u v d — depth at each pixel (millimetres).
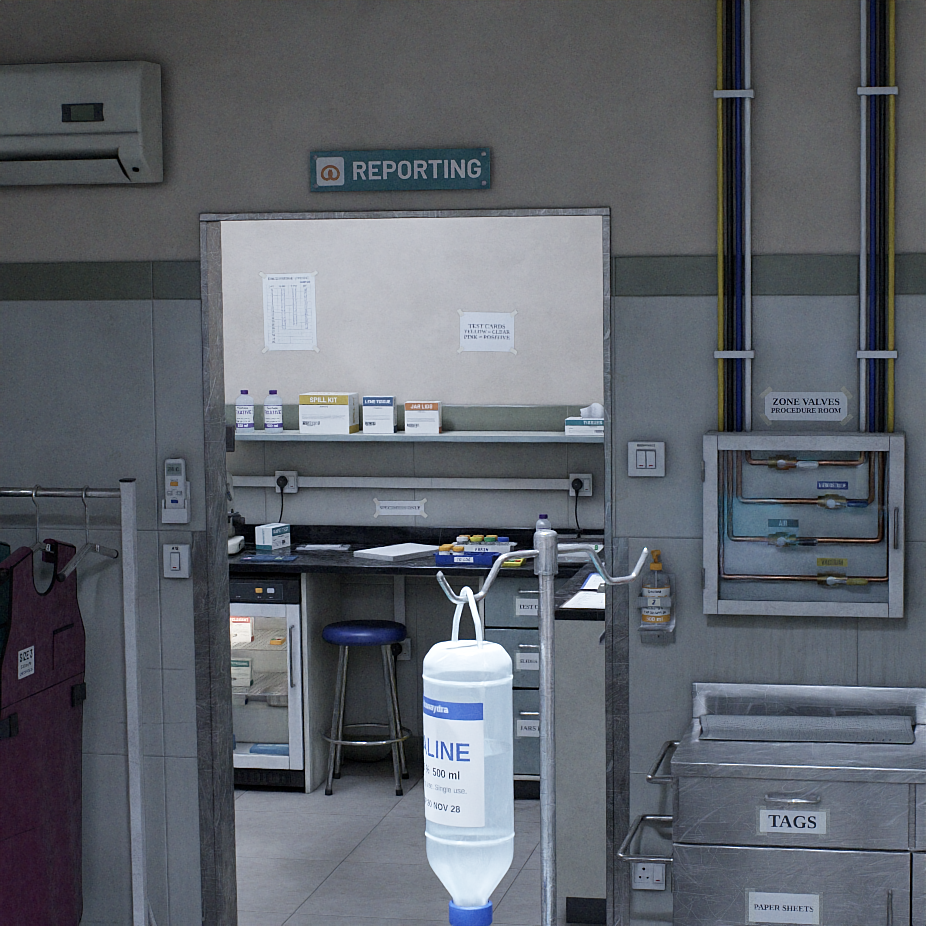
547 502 8905
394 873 7526
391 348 8972
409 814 8287
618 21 5691
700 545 5777
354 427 8919
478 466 8945
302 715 8587
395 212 5842
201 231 5949
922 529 5663
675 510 5781
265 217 5911
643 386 5765
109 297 6021
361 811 8339
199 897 6142
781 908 5330
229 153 5923
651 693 5841
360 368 9005
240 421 8970
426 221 8894
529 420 8887
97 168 5828
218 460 6063
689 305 5722
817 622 5738
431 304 8923
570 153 5748
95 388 6054
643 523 5800
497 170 5789
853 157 5611
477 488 8936
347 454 9045
